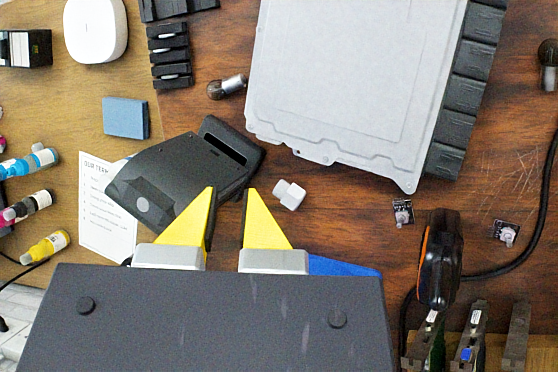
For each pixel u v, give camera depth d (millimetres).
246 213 183
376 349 125
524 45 374
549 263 422
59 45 796
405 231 471
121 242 884
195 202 184
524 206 416
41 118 870
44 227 970
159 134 771
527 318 409
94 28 706
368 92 401
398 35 375
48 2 776
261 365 121
